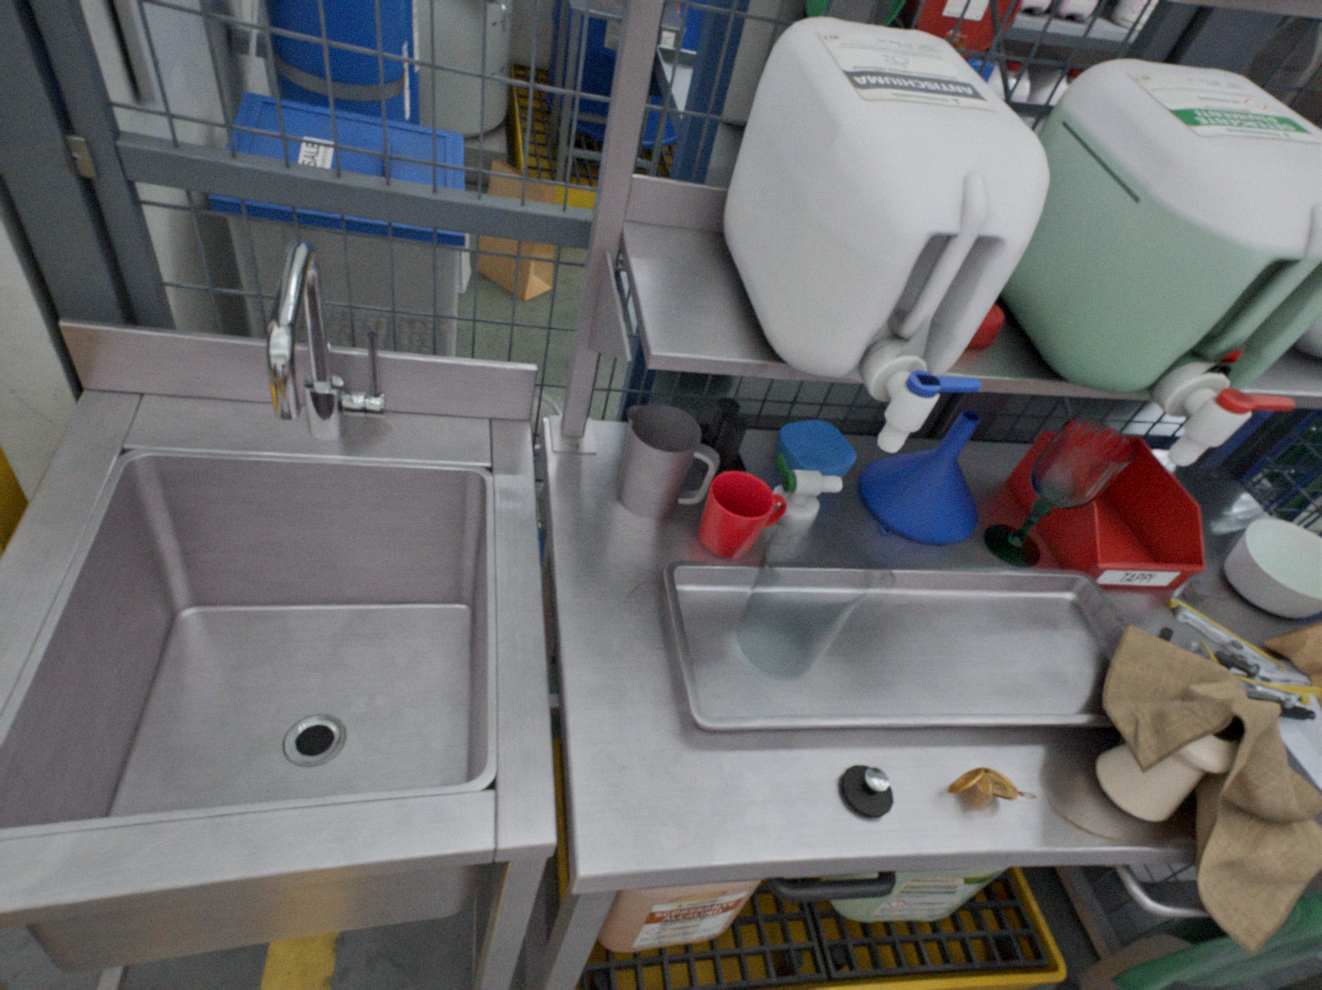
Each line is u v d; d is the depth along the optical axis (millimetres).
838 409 1497
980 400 1347
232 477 1019
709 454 1010
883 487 1164
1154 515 1218
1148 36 1005
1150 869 1708
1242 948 1015
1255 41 1024
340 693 1131
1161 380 832
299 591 1187
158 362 1007
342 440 1050
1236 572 1198
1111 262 808
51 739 830
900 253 663
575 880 759
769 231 794
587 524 1039
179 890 696
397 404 1096
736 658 943
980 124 687
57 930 821
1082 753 964
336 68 1795
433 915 974
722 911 1347
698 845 792
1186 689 1007
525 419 1145
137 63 1274
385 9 1778
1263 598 1176
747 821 819
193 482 1017
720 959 1553
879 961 1521
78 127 898
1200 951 1022
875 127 663
